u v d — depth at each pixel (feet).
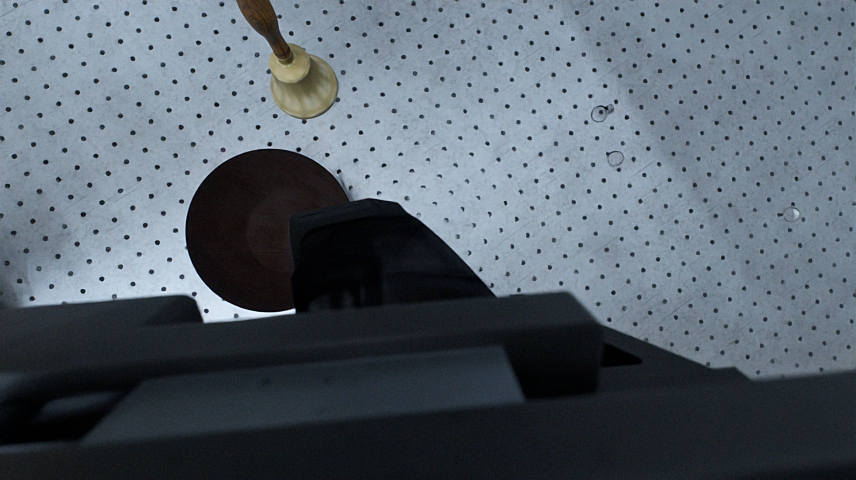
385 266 0.304
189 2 1.303
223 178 1.168
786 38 1.459
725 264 1.411
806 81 1.459
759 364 1.408
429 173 1.343
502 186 1.360
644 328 1.381
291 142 1.312
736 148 1.429
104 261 1.256
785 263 1.429
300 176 1.243
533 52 1.385
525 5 1.388
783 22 1.460
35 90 1.258
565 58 1.393
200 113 1.293
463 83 1.362
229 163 1.143
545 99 1.382
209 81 1.299
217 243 1.205
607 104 1.398
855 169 1.462
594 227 1.380
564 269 1.367
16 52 1.257
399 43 1.350
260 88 1.310
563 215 1.373
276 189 1.286
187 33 1.299
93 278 1.252
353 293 0.281
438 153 1.347
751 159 1.432
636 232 1.391
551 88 1.385
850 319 1.451
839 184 1.455
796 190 1.441
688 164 1.414
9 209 1.240
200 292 1.274
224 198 1.207
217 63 1.303
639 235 1.391
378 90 1.339
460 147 1.354
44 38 1.265
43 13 1.267
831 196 1.451
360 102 1.333
